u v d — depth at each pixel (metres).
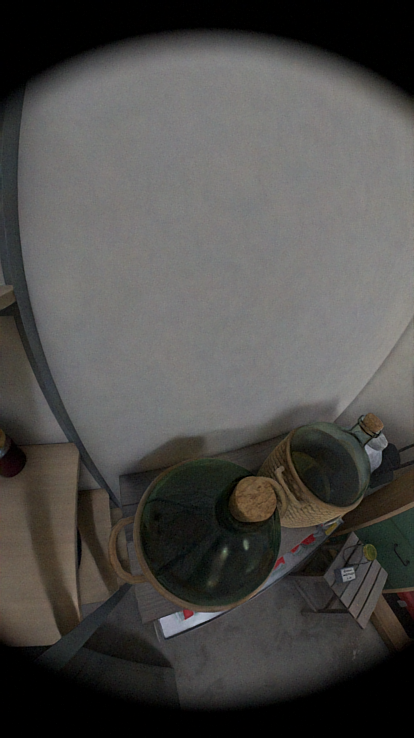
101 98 0.072
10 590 0.103
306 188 0.206
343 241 0.293
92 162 0.117
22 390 0.244
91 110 0.078
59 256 0.166
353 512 0.888
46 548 0.181
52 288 0.185
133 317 0.258
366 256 0.341
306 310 0.384
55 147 0.090
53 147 0.089
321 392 0.752
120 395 0.341
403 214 0.283
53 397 0.254
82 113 0.077
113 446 0.438
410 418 0.799
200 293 0.274
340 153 0.169
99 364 0.283
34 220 0.129
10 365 0.212
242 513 0.156
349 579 0.395
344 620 0.430
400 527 0.468
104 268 0.200
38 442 0.329
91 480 0.519
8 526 0.176
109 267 0.202
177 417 0.455
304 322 0.408
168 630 0.319
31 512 0.215
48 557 0.171
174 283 0.249
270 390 0.545
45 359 0.232
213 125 0.124
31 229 0.133
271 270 0.290
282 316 0.369
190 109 0.106
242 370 0.432
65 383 0.276
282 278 0.308
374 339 0.668
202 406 0.464
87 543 0.404
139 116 0.099
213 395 0.451
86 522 0.457
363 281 0.395
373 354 0.781
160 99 0.090
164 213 0.184
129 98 0.081
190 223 0.202
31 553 0.163
